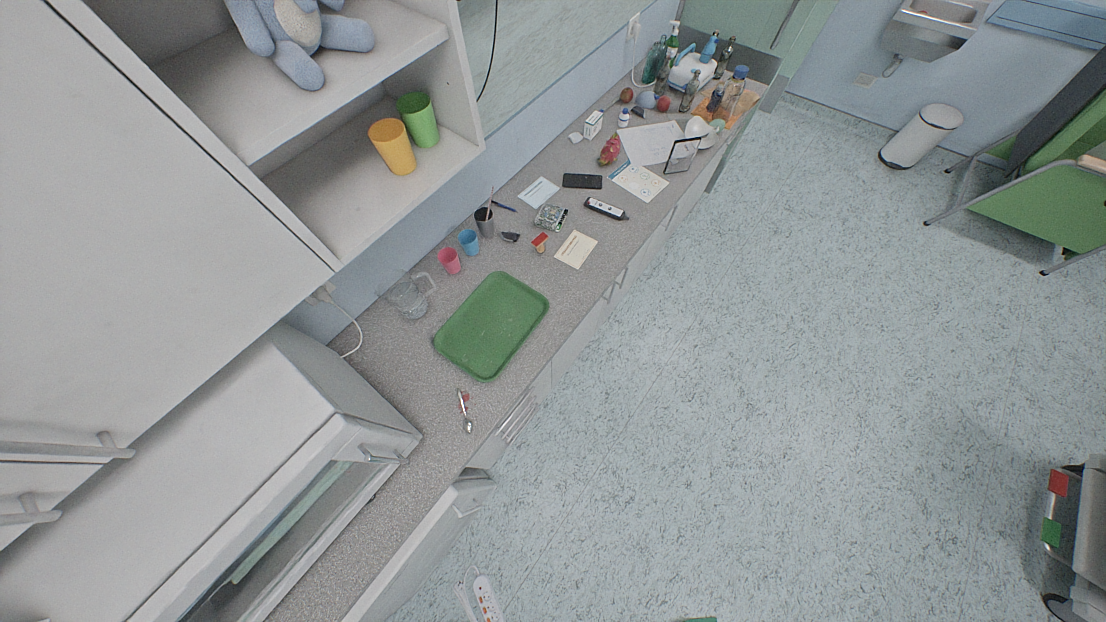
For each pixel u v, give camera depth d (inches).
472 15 35.51
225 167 15.86
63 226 12.96
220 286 18.52
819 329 81.23
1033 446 68.86
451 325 45.09
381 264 44.76
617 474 68.99
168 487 21.21
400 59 19.87
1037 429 70.21
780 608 59.07
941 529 63.29
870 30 93.00
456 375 42.34
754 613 58.89
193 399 23.61
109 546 19.92
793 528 64.07
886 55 94.45
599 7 50.89
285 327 33.46
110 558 19.66
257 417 22.93
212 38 21.04
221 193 16.27
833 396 74.36
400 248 45.88
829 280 86.93
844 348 79.00
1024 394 73.30
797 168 104.24
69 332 14.74
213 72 19.40
